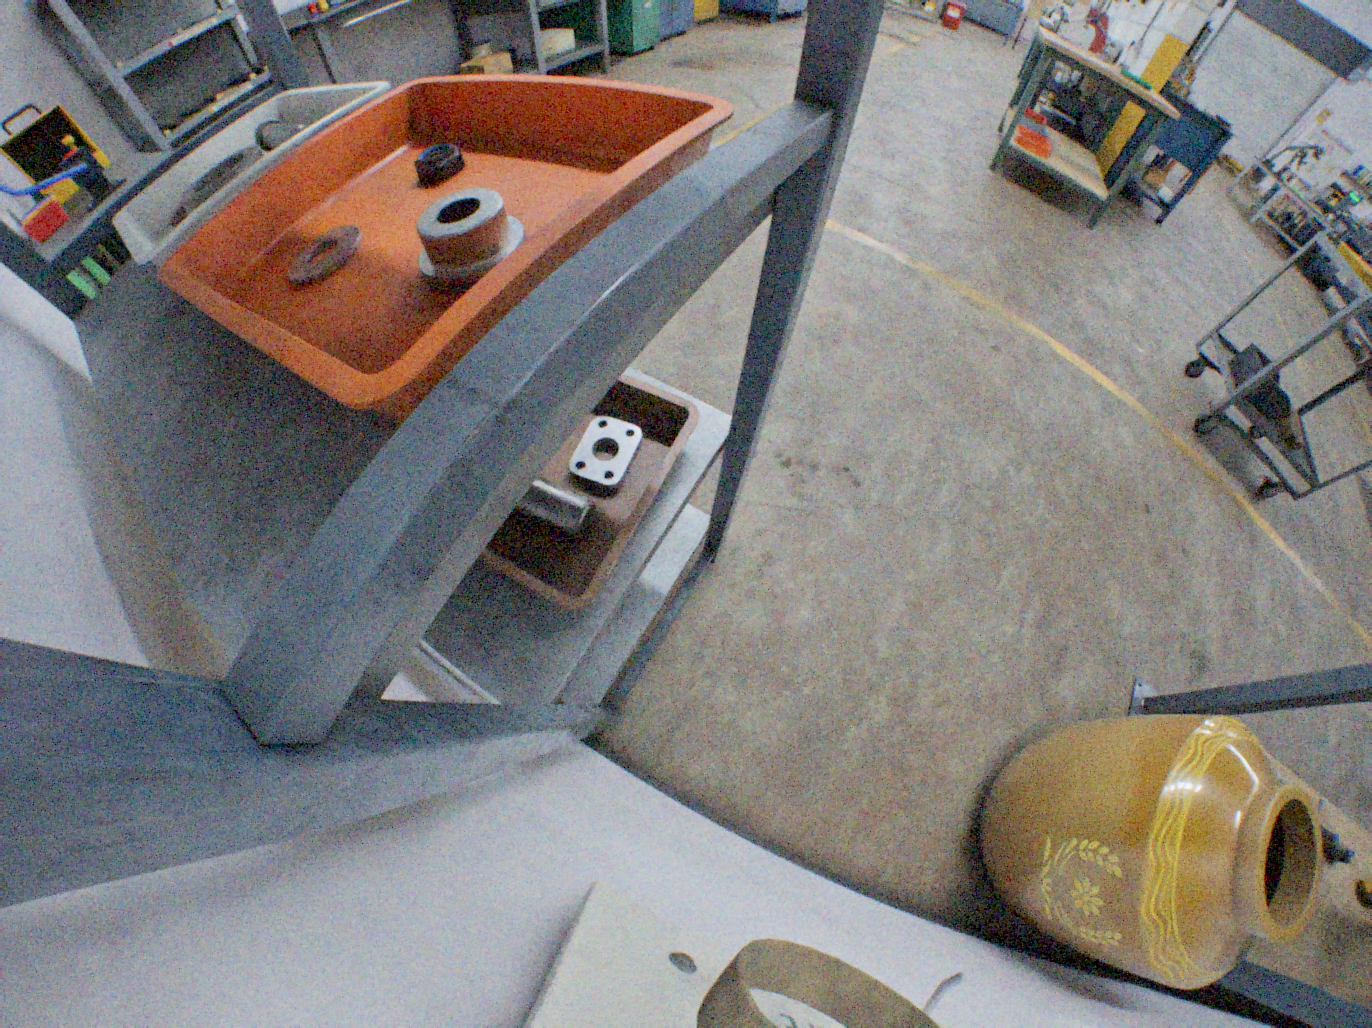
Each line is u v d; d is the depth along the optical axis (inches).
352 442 7.28
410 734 6.15
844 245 58.86
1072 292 59.67
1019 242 63.99
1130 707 34.78
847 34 6.26
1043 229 67.39
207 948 2.59
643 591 33.63
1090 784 20.80
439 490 4.23
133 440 7.48
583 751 29.11
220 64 36.09
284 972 3.10
